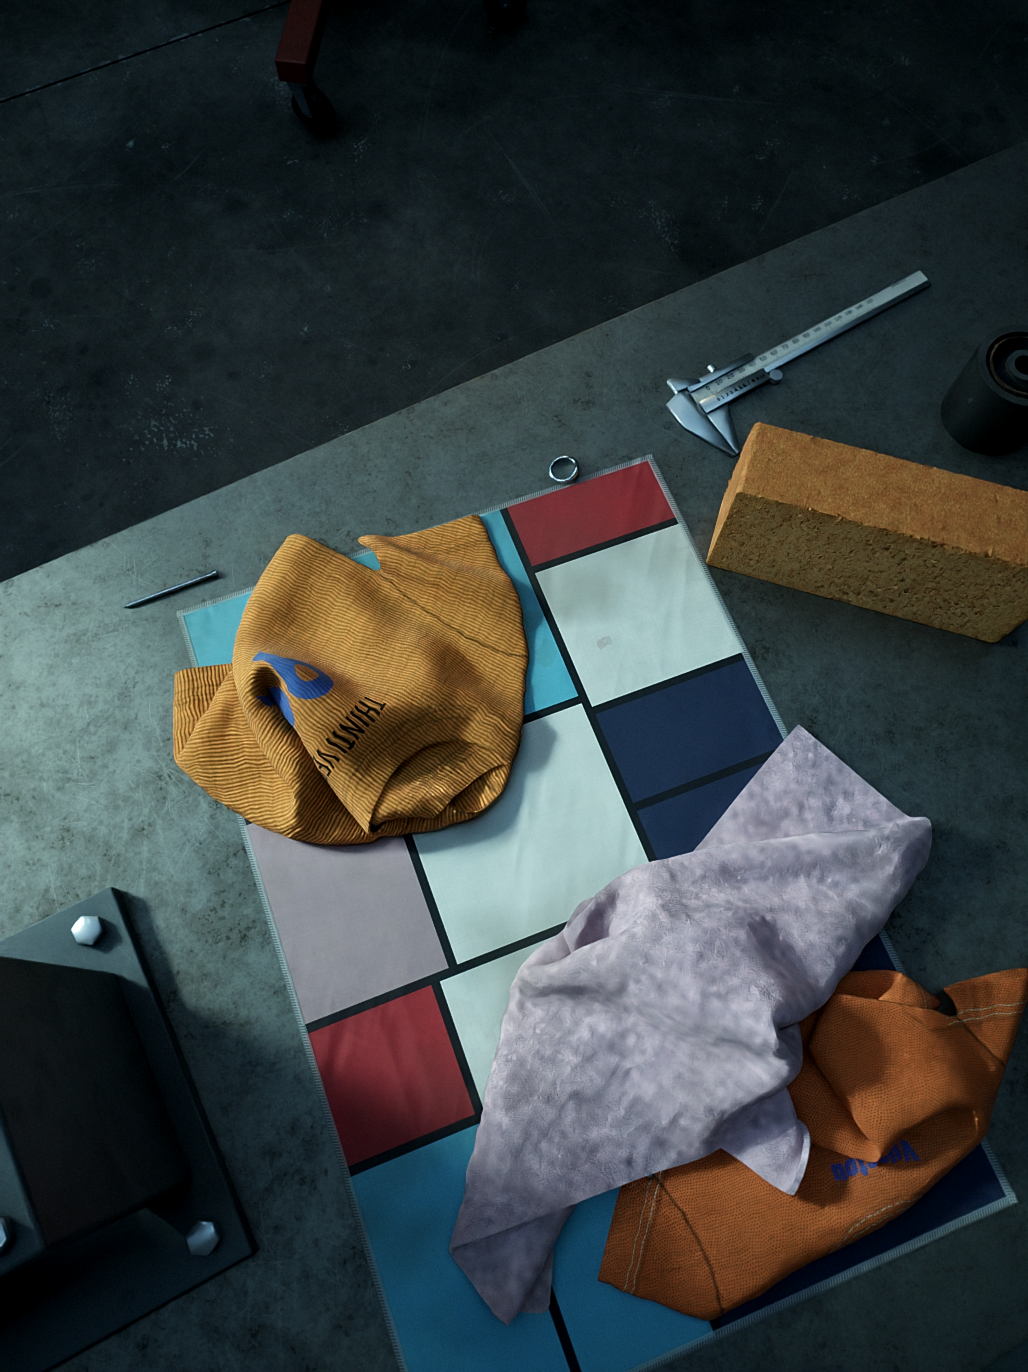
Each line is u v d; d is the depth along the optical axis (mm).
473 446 717
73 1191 411
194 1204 544
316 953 599
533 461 714
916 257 778
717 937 558
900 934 608
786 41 2086
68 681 655
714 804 632
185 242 1895
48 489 1717
